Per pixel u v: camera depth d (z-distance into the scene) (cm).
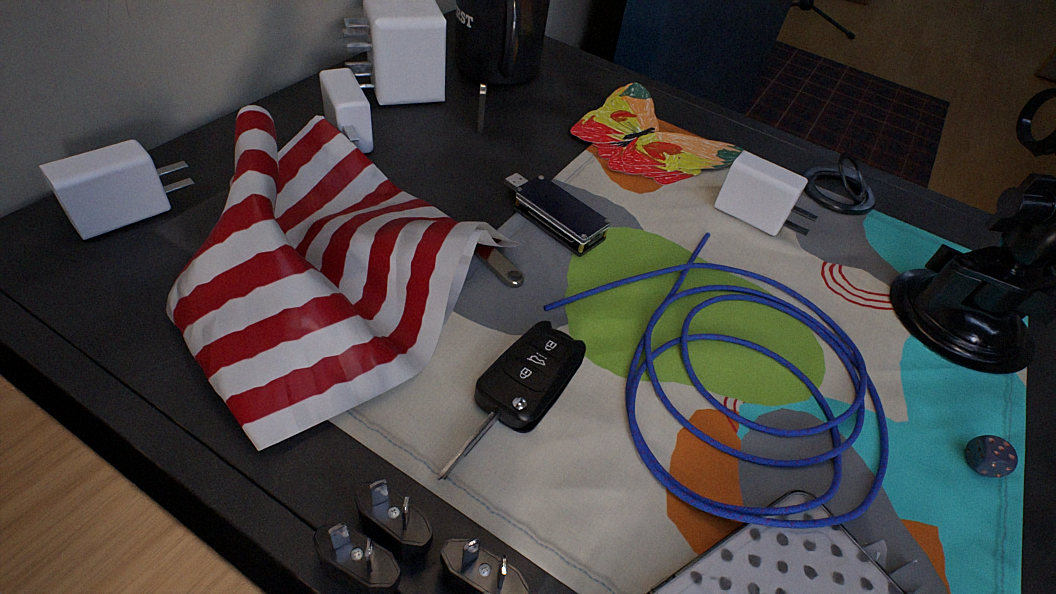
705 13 88.5
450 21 60.1
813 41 300.2
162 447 27.2
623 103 52.2
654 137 49.3
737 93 149.4
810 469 30.7
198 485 26.3
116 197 34.4
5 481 25.5
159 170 35.9
